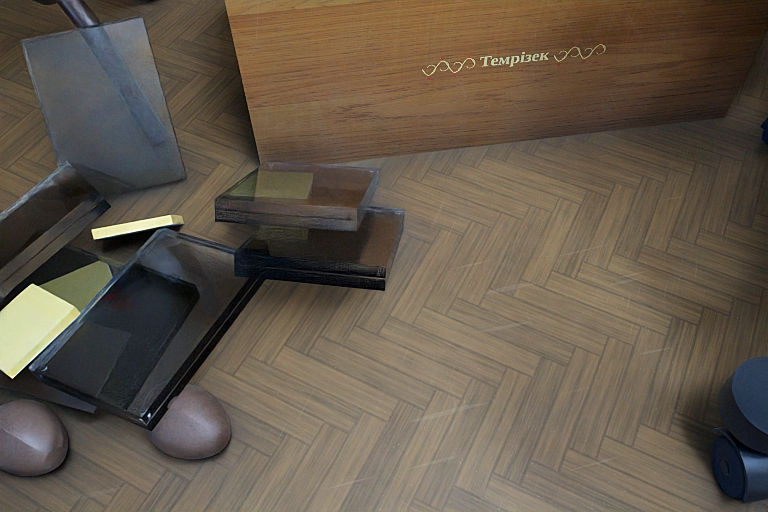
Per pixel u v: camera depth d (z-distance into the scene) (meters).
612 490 0.563
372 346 0.649
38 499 0.566
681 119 0.823
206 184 0.779
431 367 0.634
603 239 0.721
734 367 0.628
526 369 0.631
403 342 0.651
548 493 0.562
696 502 0.555
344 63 0.687
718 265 0.698
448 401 0.613
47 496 0.567
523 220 0.739
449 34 0.679
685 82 0.776
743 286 0.682
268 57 0.668
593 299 0.676
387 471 0.576
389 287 0.689
